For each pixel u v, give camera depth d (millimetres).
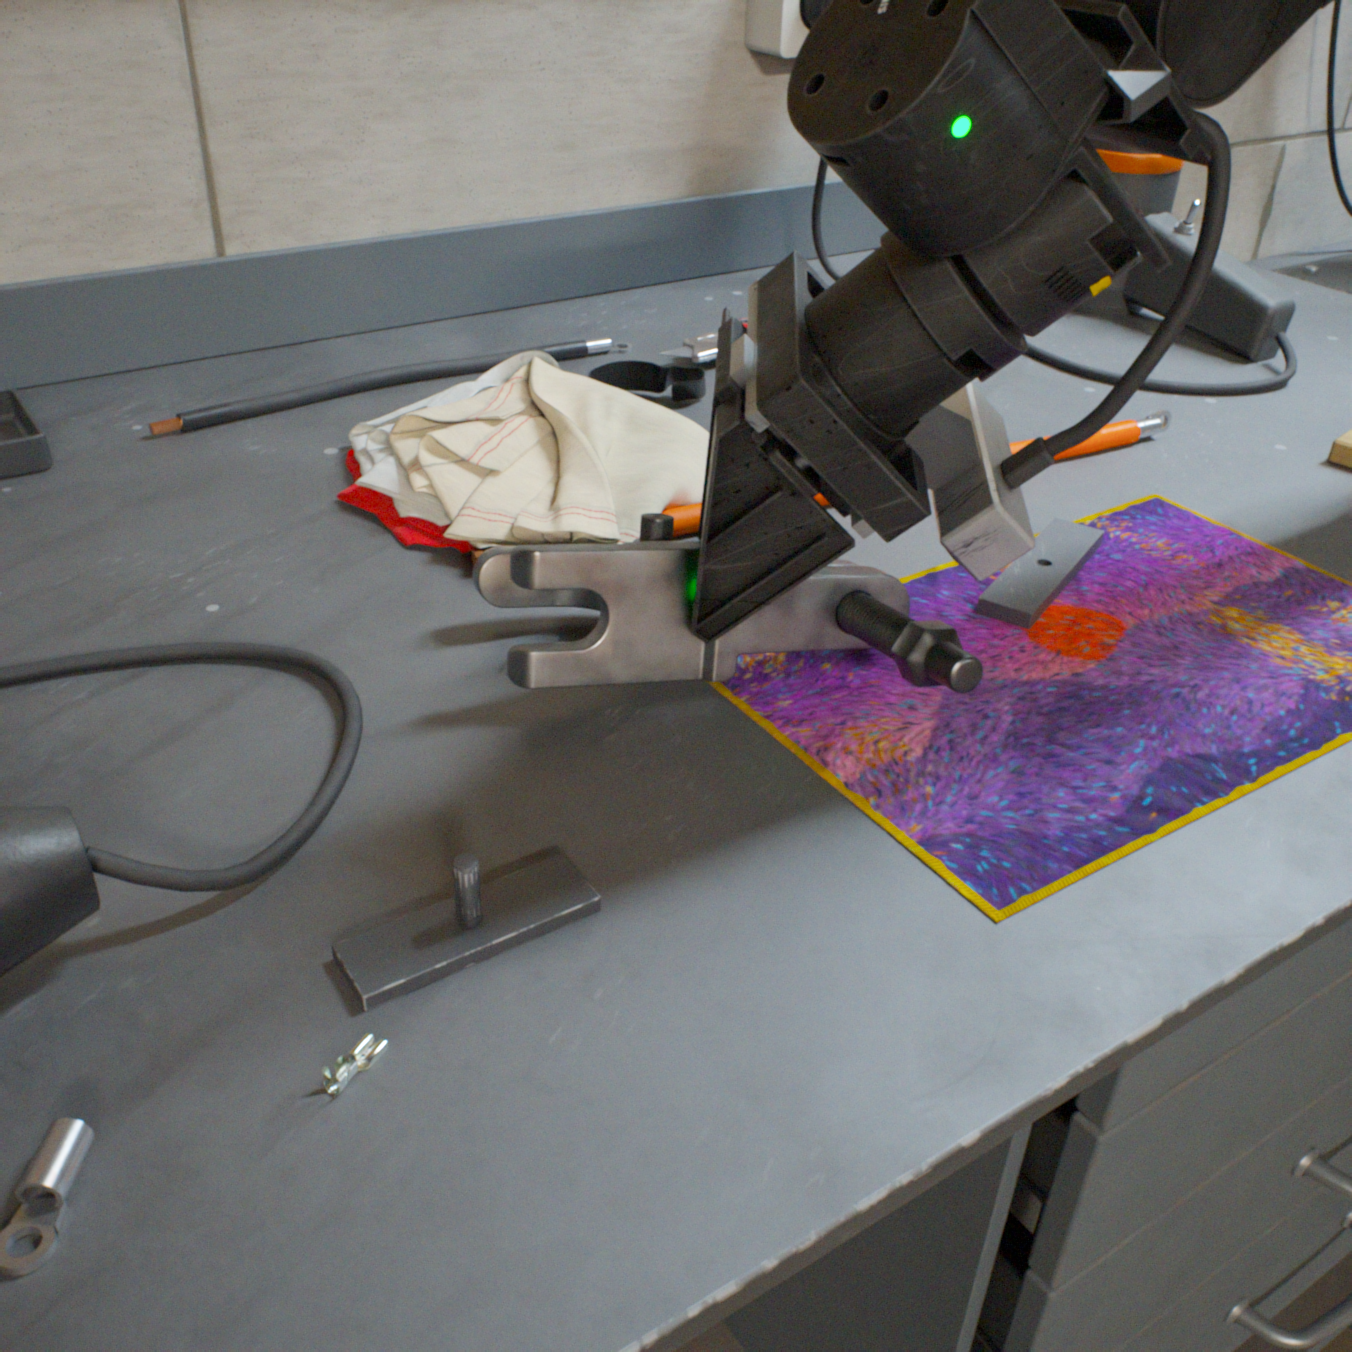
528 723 503
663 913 417
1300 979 599
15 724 492
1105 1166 570
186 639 546
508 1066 364
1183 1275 731
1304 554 644
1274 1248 825
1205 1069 587
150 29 733
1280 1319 1031
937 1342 688
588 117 905
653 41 906
